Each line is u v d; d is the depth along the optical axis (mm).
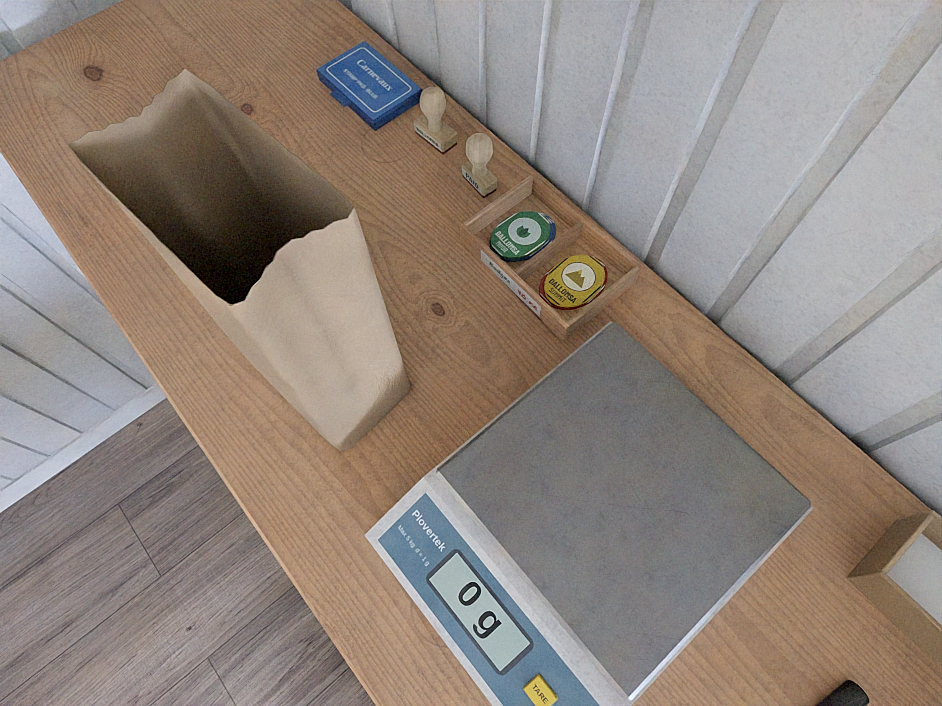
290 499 511
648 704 443
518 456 459
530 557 429
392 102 678
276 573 1337
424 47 706
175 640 1285
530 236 601
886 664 451
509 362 560
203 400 550
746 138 432
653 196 550
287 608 1307
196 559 1353
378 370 481
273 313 322
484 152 589
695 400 475
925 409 465
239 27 758
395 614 472
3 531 1387
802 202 437
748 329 560
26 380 1190
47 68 734
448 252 612
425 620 470
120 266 612
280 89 712
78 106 707
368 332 426
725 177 470
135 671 1262
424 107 620
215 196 426
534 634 422
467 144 591
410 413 541
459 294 591
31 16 776
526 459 458
